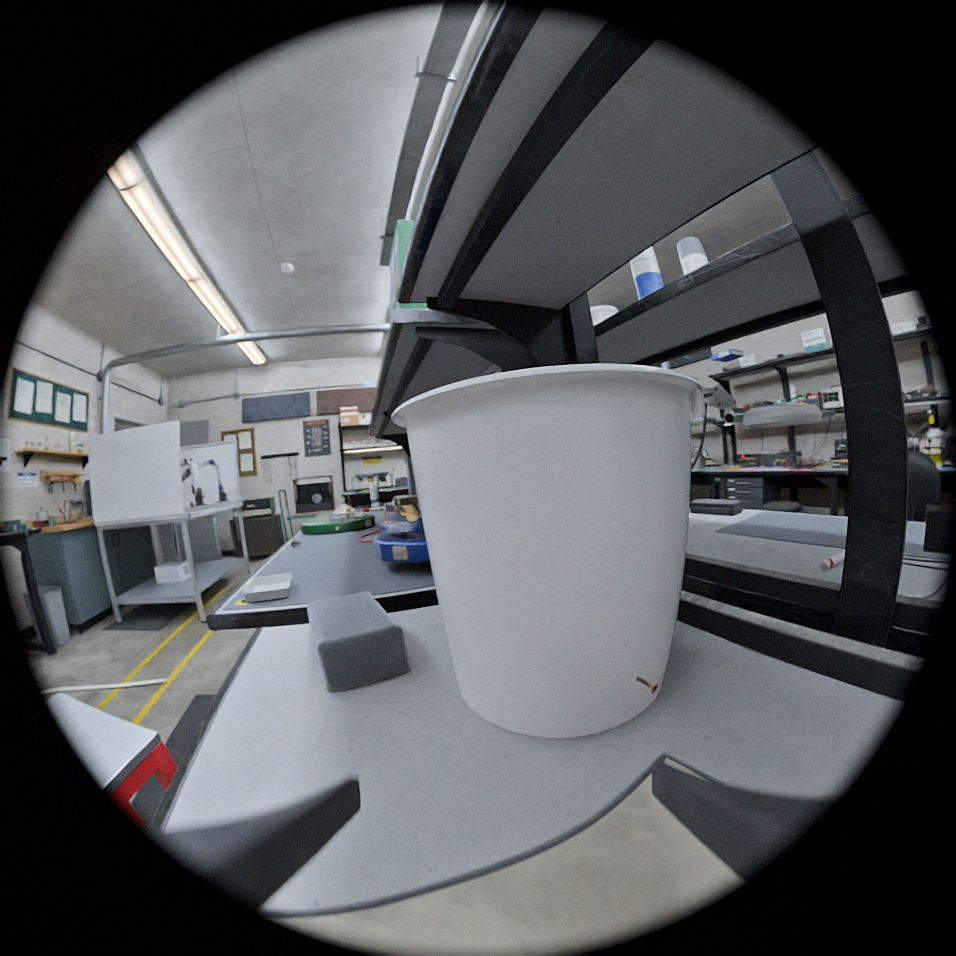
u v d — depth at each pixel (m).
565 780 0.175
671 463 0.203
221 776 0.156
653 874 0.087
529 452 0.194
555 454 0.190
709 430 3.683
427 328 0.618
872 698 0.124
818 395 2.023
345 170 1.470
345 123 1.104
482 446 0.205
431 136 1.312
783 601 0.340
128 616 1.909
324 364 4.871
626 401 0.186
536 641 0.210
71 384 1.847
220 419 4.353
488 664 0.233
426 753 0.214
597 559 0.196
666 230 0.318
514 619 0.214
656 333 0.649
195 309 2.524
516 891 0.094
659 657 0.226
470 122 0.178
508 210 0.278
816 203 0.175
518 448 0.196
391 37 0.625
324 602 0.401
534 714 0.220
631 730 0.211
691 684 0.247
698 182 0.222
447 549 0.242
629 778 0.164
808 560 0.436
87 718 0.225
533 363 0.691
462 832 0.139
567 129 0.170
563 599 0.201
